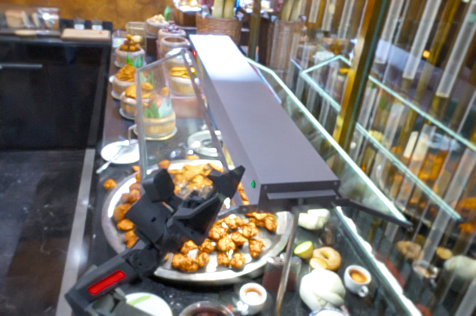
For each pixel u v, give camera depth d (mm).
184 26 2943
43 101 3233
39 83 3157
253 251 1172
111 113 2065
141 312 897
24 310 2132
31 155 3383
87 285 850
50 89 3201
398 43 1404
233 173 681
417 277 1264
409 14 1353
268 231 1316
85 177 3175
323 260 1203
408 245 1453
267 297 1143
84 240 2587
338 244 1358
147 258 728
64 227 2675
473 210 1196
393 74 1451
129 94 1974
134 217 701
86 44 3050
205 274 1119
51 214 2775
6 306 2146
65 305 2171
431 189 1333
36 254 2460
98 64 3175
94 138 3480
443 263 2691
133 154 1723
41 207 2830
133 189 1364
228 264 1167
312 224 1364
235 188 698
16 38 2974
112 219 1294
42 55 3060
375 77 1535
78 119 3365
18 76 3101
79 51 3098
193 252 1207
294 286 1162
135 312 895
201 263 1139
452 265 1290
